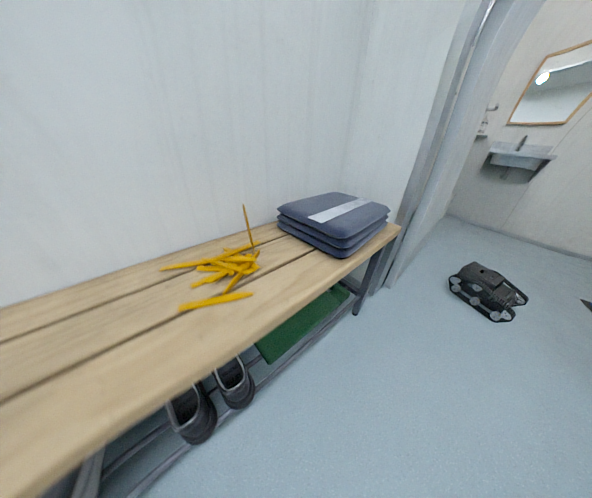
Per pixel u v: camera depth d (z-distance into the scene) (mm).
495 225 1784
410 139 532
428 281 990
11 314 218
